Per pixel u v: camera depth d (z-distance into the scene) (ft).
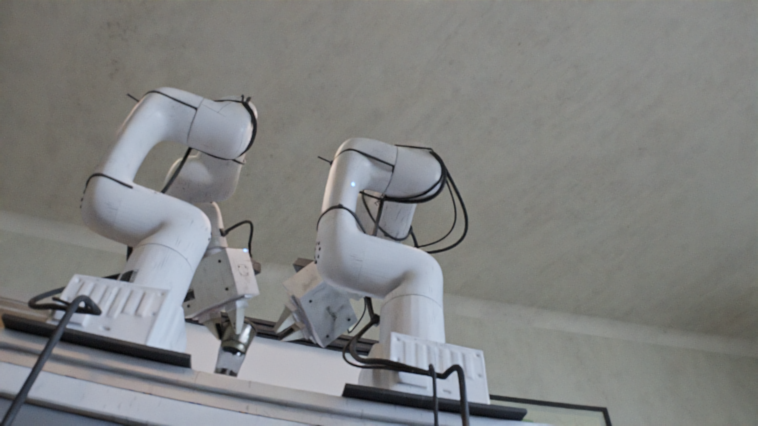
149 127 2.453
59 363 1.458
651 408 8.174
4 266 7.640
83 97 6.930
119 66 6.645
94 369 1.475
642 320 9.319
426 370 1.630
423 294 2.166
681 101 6.671
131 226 2.138
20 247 7.997
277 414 1.492
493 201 7.789
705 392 8.659
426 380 1.673
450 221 8.043
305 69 6.631
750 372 9.259
